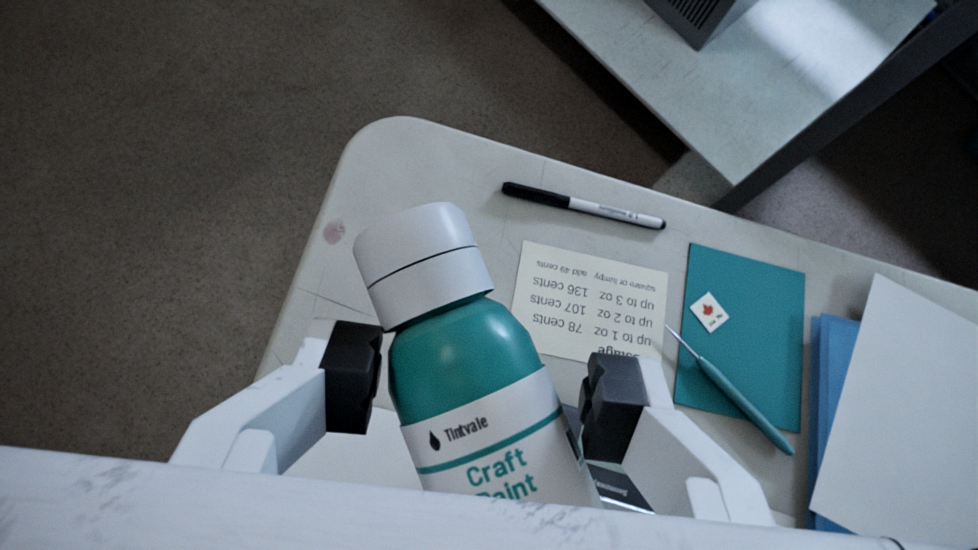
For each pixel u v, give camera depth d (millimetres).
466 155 517
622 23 1223
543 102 1407
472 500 87
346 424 124
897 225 1473
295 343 444
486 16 1455
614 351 484
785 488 474
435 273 126
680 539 86
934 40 704
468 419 119
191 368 1097
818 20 1321
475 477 118
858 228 1450
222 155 1232
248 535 77
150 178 1192
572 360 477
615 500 423
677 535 86
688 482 104
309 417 117
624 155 1400
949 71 1656
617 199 529
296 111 1291
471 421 118
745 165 1166
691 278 516
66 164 1172
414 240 126
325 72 1332
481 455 118
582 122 1408
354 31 1378
